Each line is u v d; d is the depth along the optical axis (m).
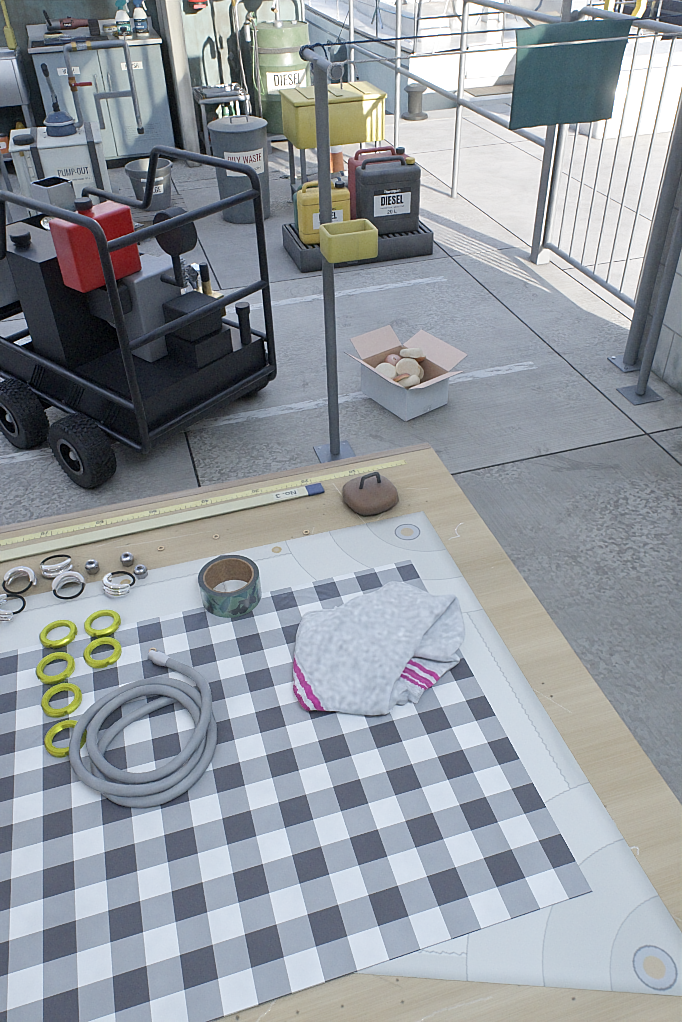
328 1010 0.823
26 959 0.869
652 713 2.049
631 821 0.977
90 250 2.496
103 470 2.782
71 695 1.151
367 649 1.141
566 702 1.119
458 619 1.214
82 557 1.390
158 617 1.269
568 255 4.133
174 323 2.553
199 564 1.366
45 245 2.690
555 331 3.756
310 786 1.025
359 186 4.310
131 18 5.996
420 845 0.959
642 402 3.228
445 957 0.860
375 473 1.452
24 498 2.846
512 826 0.975
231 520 1.459
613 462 2.917
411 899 0.909
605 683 2.128
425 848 0.956
